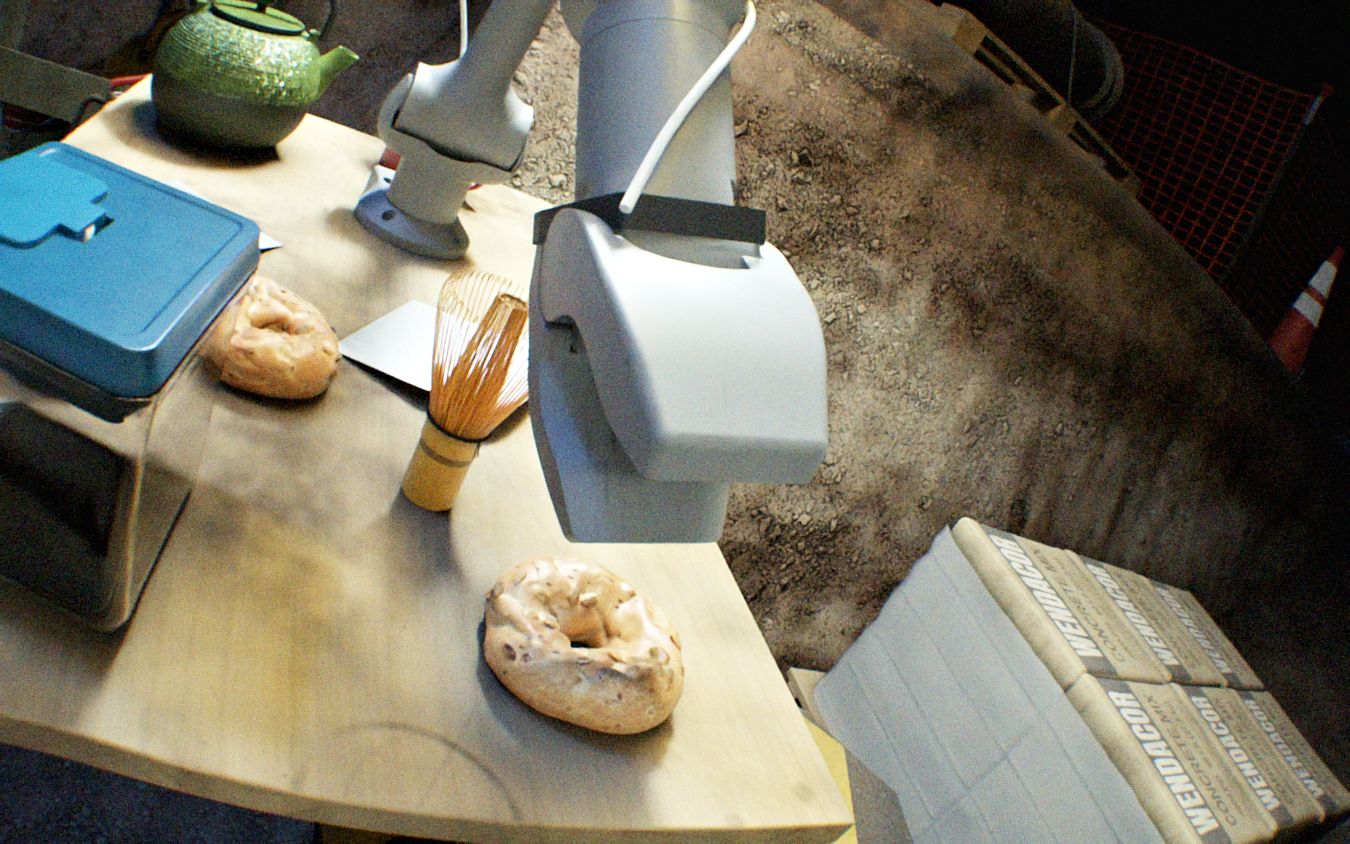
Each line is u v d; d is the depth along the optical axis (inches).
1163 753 40.69
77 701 7.91
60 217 7.93
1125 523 99.96
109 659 8.80
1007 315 77.95
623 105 12.14
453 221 27.05
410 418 17.94
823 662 73.42
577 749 12.51
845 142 64.22
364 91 108.60
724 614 17.81
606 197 11.44
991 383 80.97
